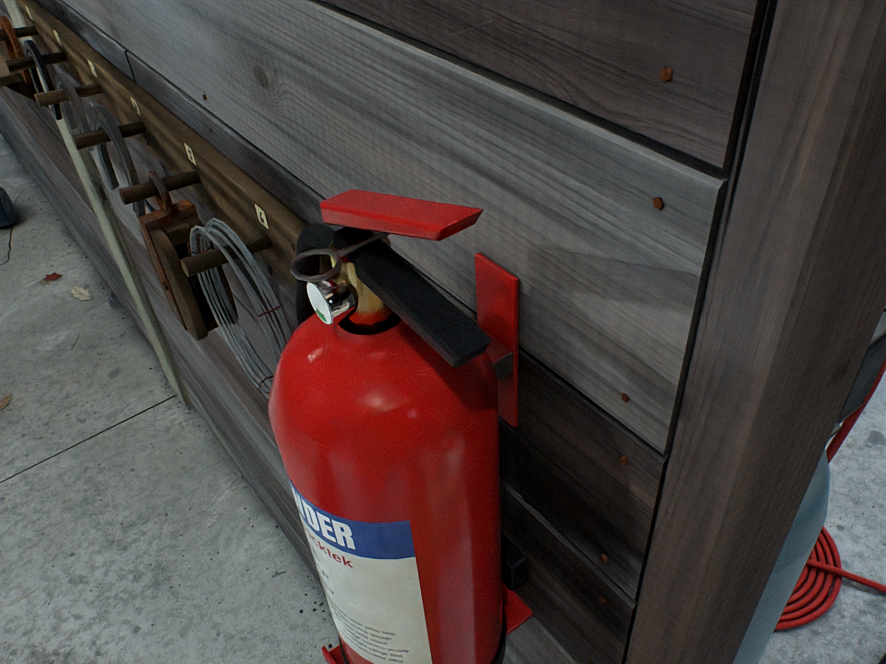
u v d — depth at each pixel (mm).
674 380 393
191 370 1937
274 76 646
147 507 1987
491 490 496
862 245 320
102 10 1028
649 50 312
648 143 344
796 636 1599
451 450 429
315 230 439
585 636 642
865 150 272
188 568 1838
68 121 1192
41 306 2703
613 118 346
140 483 2051
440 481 438
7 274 2877
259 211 776
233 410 1660
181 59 839
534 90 397
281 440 447
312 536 506
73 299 2721
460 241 511
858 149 268
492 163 440
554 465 548
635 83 326
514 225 450
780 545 524
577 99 360
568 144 379
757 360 341
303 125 642
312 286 404
